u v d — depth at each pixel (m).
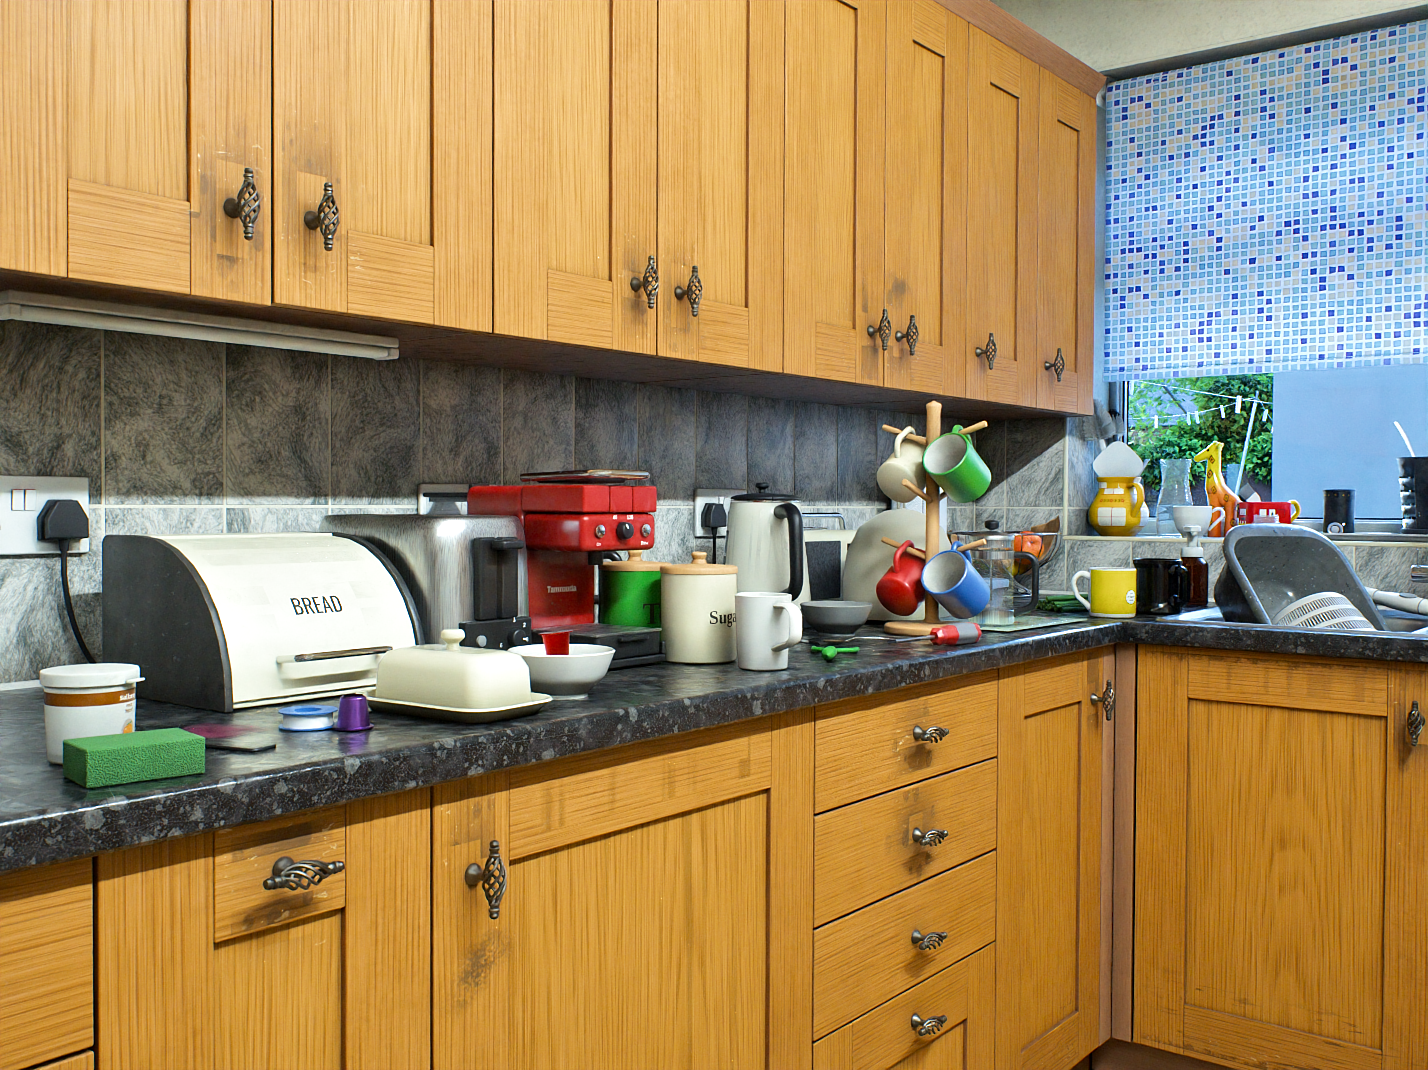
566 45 1.691
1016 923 2.094
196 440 1.618
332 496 1.773
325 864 1.044
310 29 1.388
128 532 1.553
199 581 1.317
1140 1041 2.375
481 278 1.577
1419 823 2.091
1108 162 3.040
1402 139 2.663
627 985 1.384
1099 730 2.343
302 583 1.408
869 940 1.747
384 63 1.471
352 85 1.438
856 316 2.227
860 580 2.292
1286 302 2.804
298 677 1.356
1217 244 2.891
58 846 0.888
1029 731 2.135
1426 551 2.604
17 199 1.159
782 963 1.592
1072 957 2.285
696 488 2.369
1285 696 2.213
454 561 1.513
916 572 2.133
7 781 0.973
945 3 2.448
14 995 0.890
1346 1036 2.168
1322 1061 2.185
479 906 1.213
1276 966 2.235
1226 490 3.019
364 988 1.114
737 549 2.196
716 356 1.932
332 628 1.401
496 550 1.554
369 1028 1.119
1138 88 2.994
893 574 2.130
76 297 1.283
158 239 1.261
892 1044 1.799
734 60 1.965
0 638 1.442
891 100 2.303
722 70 1.943
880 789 1.763
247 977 1.035
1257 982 2.254
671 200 1.847
